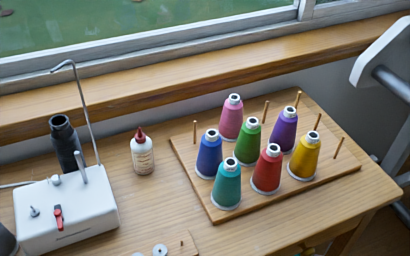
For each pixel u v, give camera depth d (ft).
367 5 3.611
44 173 2.631
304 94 3.425
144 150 2.476
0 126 2.374
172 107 3.117
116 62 2.820
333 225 2.435
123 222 2.375
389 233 5.196
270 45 3.232
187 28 3.009
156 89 2.723
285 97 3.380
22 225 2.072
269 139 2.834
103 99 2.606
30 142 2.734
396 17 3.729
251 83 3.339
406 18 2.939
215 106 3.338
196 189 2.530
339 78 3.872
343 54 3.547
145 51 2.946
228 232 2.356
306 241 2.630
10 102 2.540
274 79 3.438
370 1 3.591
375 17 3.709
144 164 2.571
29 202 2.182
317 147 2.432
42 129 2.640
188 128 3.029
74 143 2.271
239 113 2.715
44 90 2.649
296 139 2.919
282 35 3.372
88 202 2.200
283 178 2.629
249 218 2.438
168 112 3.136
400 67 3.267
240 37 3.177
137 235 2.313
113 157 2.768
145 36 2.891
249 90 3.391
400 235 5.181
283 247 2.305
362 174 2.755
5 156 2.722
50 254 2.198
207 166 2.510
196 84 2.855
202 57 3.048
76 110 2.537
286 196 2.559
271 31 3.282
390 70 3.036
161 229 2.351
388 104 4.711
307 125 3.043
